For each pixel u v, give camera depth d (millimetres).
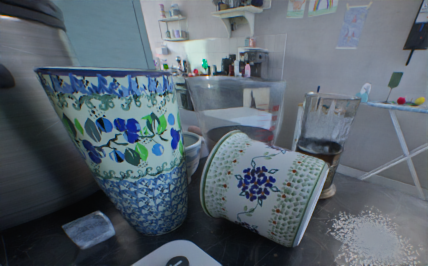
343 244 196
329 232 209
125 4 425
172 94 141
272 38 2198
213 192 164
